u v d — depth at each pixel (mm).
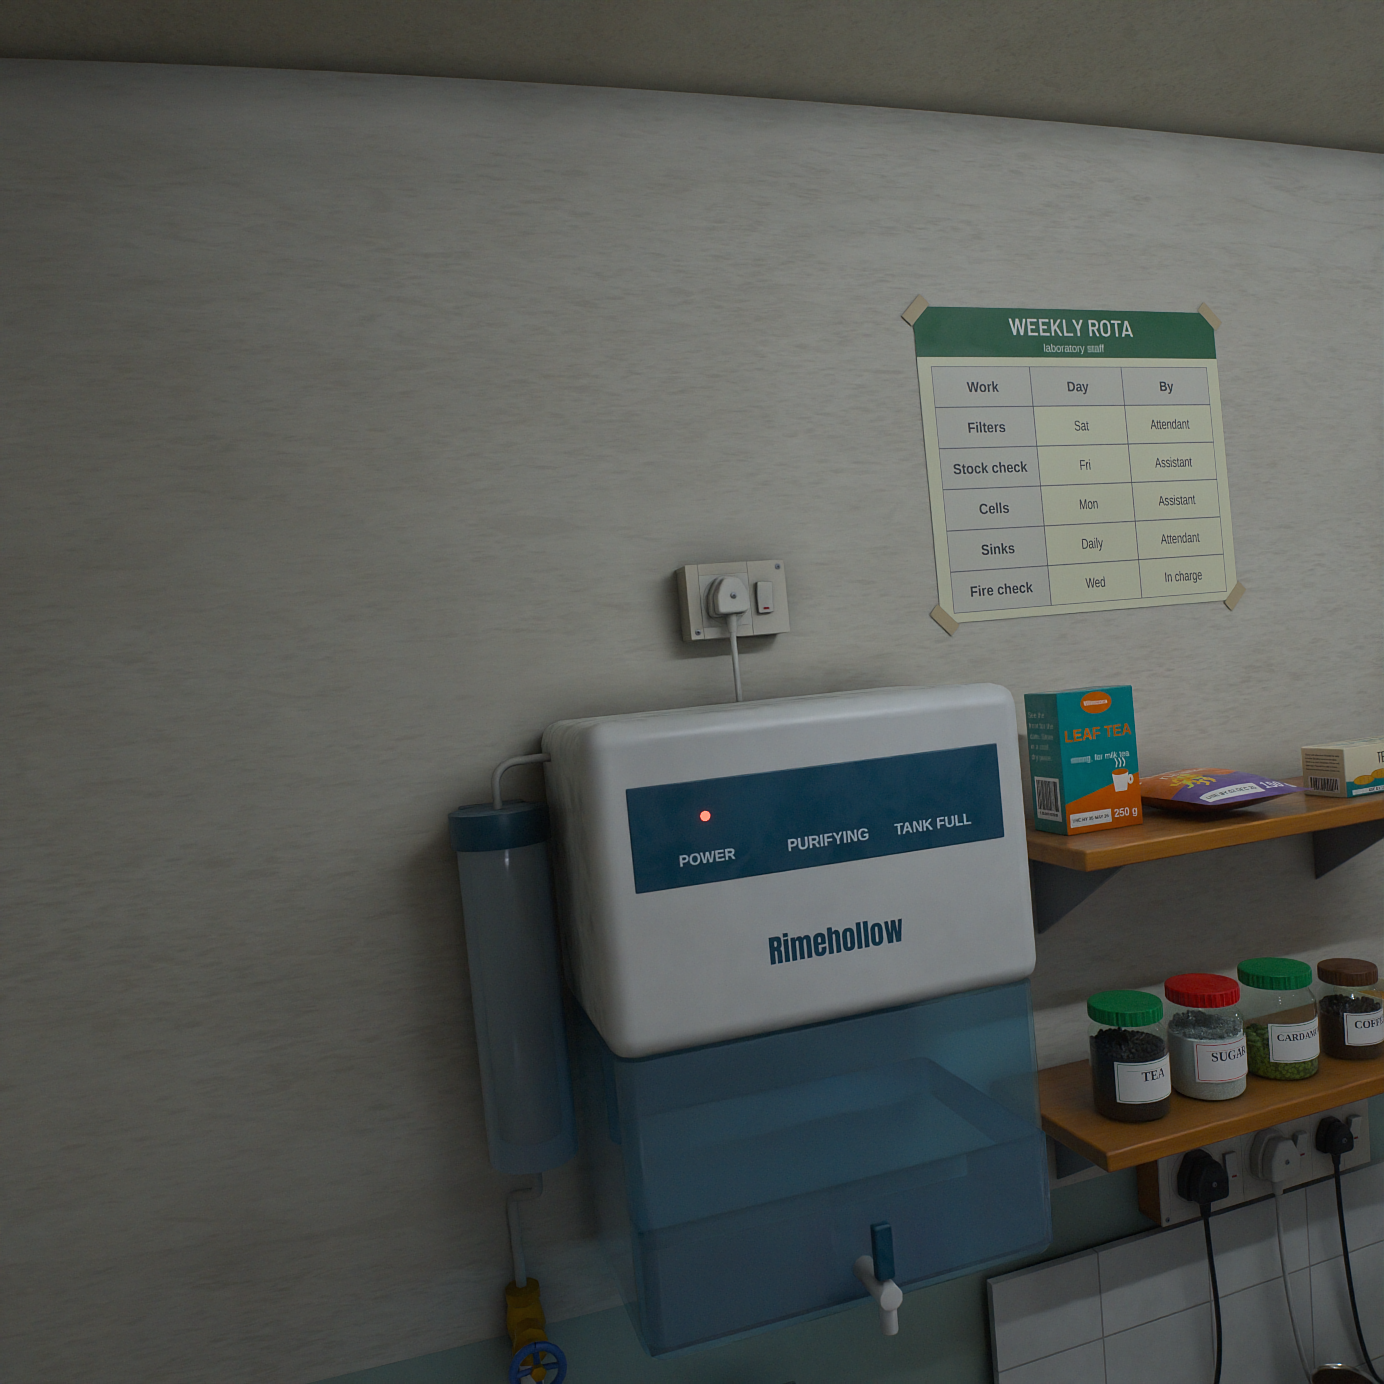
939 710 868
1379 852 1303
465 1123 983
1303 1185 1241
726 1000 814
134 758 903
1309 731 1270
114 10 830
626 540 1028
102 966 895
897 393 1112
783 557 1074
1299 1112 1014
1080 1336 1145
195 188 916
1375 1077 1044
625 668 1027
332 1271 948
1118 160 1194
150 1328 904
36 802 881
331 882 949
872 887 850
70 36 856
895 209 1112
